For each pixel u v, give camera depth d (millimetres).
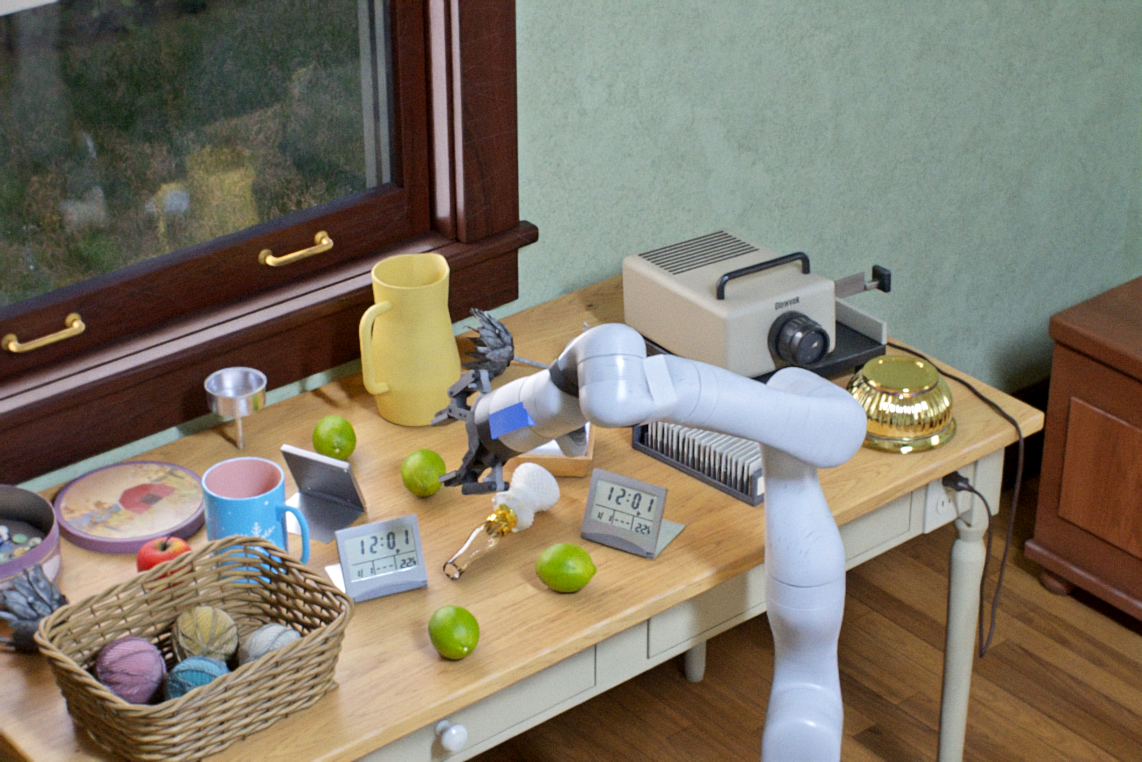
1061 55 4115
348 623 2622
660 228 3632
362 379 3290
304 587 2689
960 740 3470
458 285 3383
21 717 2625
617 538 2911
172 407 3136
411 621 2784
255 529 2811
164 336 3122
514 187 3376
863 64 3792
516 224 3406
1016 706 3884
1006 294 4273
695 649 3907
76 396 3006
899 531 3171
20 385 3008
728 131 3649
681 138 3589
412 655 2725
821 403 2592
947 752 3478
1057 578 4139
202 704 2497
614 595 2830
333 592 2648
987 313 4258
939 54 3903
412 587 2835
